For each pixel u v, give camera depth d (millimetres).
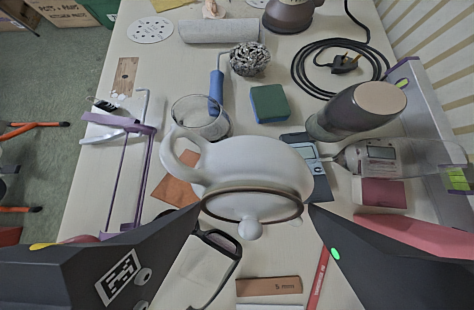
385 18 420
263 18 391
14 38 1516
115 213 283
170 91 354
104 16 1372
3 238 935
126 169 306
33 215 1043
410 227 199
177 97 349
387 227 204
